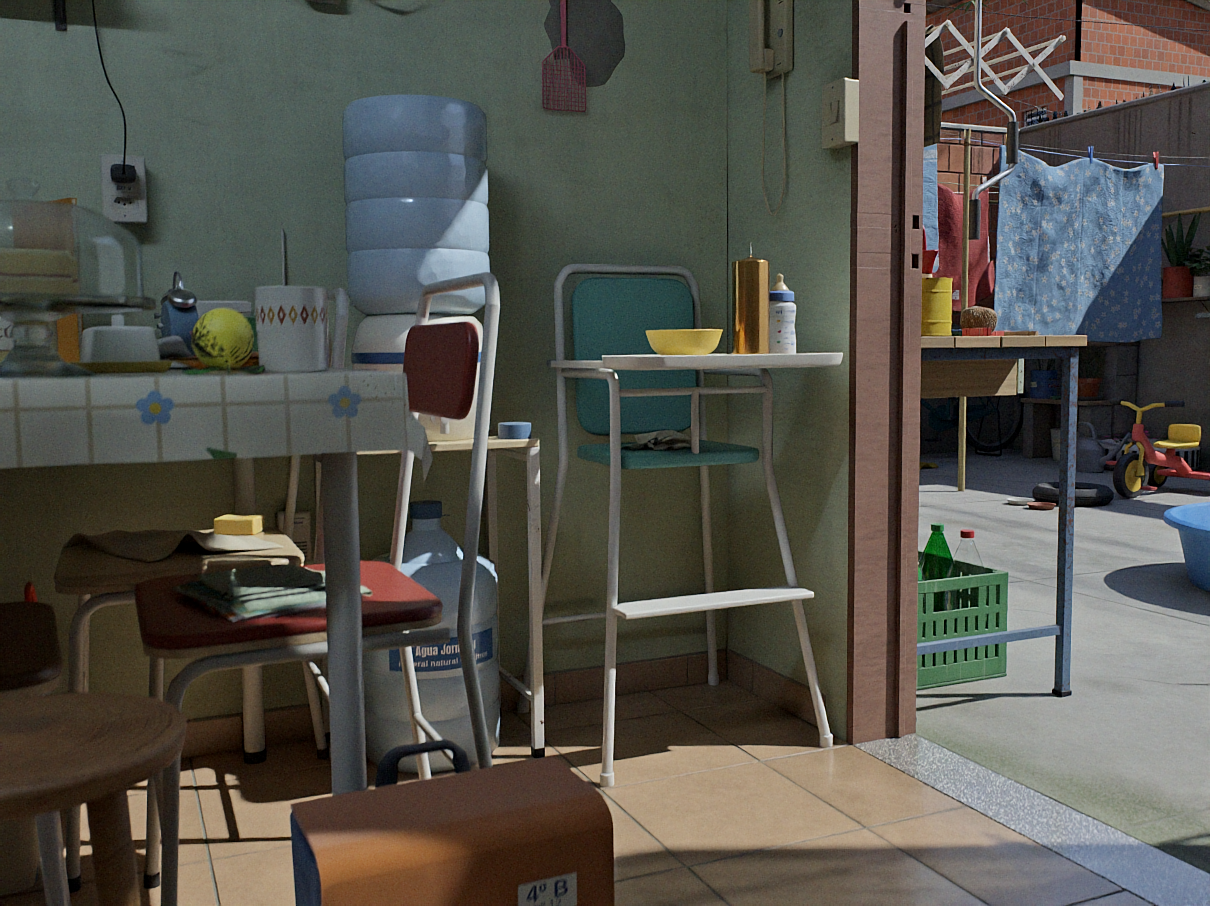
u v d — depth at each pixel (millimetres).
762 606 2520
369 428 1163
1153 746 2203
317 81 2204
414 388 1654
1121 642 2972
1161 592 3557
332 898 987
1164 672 2696
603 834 1098
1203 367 6959
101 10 2044
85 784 907
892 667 2253
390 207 2015
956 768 2098
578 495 2490
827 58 2206
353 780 1231
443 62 2299
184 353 1587
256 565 1743
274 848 1796
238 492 2116
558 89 2401
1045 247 6144
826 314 2245
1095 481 6411
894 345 2195
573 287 2449
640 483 2550
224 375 1144
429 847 1029
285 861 1747
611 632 2065
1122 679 2645
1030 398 7694
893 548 2231
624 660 2566
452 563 2119
